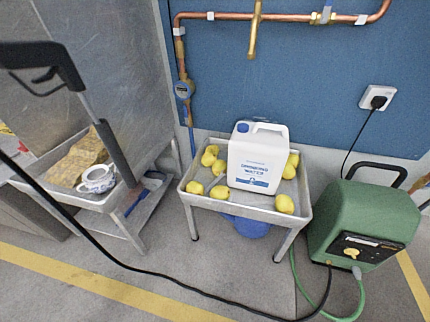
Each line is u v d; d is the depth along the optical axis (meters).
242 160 0.691
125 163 0.639
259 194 0.804
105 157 0.891
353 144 0.803
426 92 0.654
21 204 0.808
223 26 0.676
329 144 0.885
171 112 0.992
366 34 0.593
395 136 0.782
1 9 0.626
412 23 0.551
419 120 0.719
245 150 0.655
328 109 0.778
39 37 0.739
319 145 0.902
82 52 0.475
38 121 0.785
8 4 0.640
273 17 0.580
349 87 0.704
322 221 0.844
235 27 0.669
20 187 0.718
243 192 0.812
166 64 0.841
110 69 0.567
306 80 0.725
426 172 0.872
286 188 0.832
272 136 0.684
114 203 0.689
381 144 0.821
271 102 0.820
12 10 0.652
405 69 0.626
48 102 0.809
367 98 0.684
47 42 0.366
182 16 0.640
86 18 0.470
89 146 0.880
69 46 0.442
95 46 0.507
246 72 0.762
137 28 0.647
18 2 0.663
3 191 0.741
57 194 0.663
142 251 0.946
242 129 0.682
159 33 0.761
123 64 0.613
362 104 0.703
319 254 0.850
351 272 0.917
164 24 0.720
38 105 0.775
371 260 0.768
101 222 0.970
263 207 0.753
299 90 0.757
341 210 0.701
